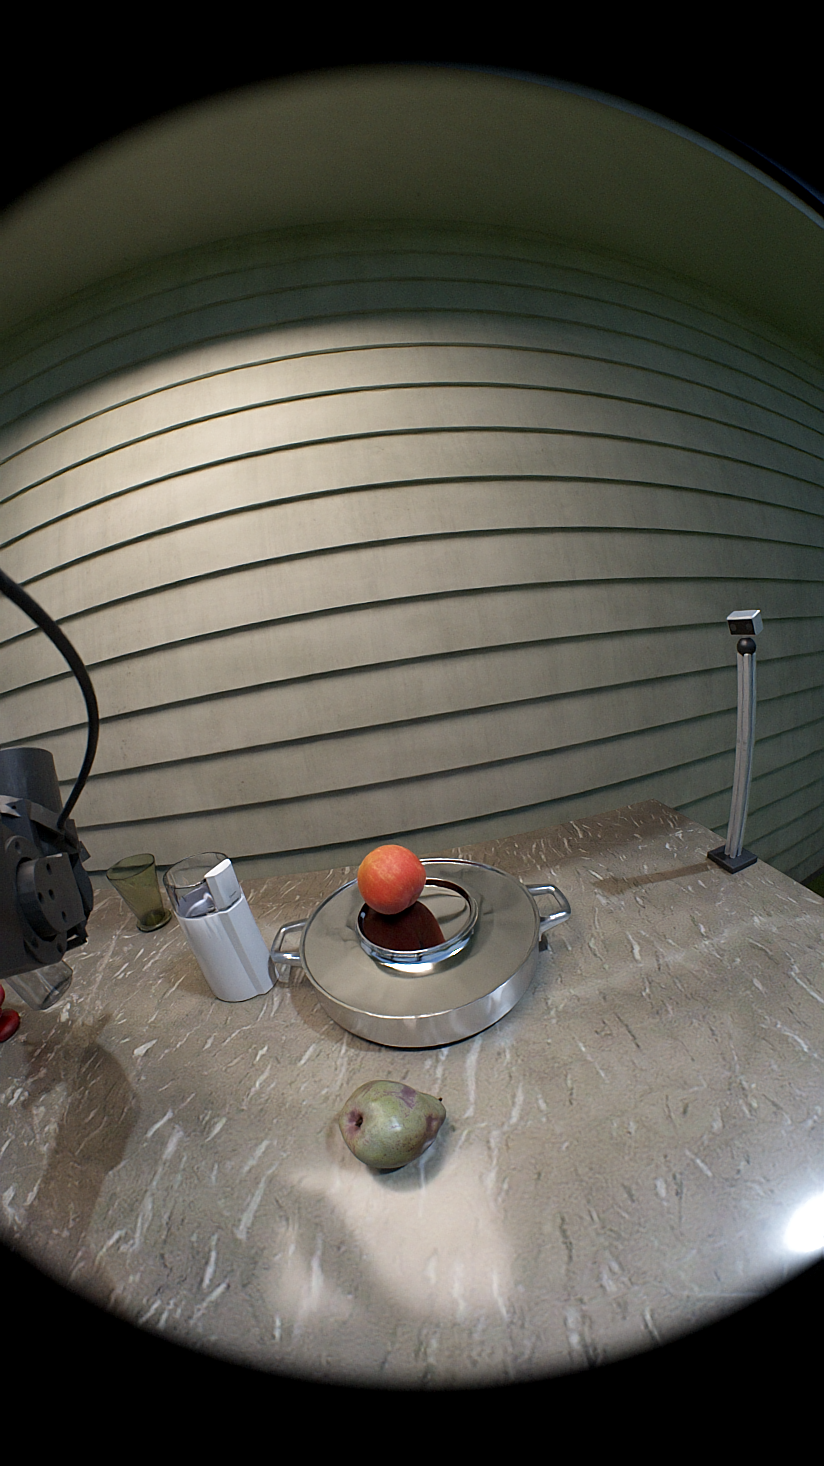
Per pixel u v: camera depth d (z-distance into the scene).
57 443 0.541
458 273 0.578
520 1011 0.344
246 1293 0.082
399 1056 0.309
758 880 0.424
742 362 0.693
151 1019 0.345
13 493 0.536
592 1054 0.273
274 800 0.764
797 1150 0.110
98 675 0.663
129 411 0.561
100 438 0.559
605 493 0.733
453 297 0.596
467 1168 0.190
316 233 0.510
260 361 0.581
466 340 0.622
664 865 0.528
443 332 0.615
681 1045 0.250
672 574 0.779
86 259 0.352
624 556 0.761
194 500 0.627
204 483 0.626
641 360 0.669
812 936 0.296
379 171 0.364
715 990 0.293
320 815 0.778
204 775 0.731
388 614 0.727
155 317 0.505
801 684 0.905
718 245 0.450
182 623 0.669
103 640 0.648
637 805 0.737
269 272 0.527
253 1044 0.326
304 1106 0.255
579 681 0.794
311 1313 0.075
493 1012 0.322
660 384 0.692
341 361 0.610
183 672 0.688
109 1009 0.349
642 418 0.705
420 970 0.357
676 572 0.780
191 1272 0.087
